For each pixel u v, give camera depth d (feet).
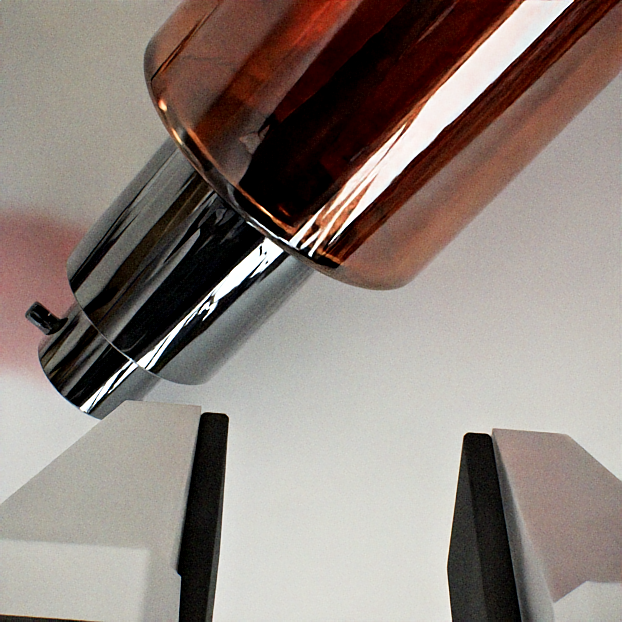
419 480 0.736
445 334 0.741
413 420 0.740
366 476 0.741
